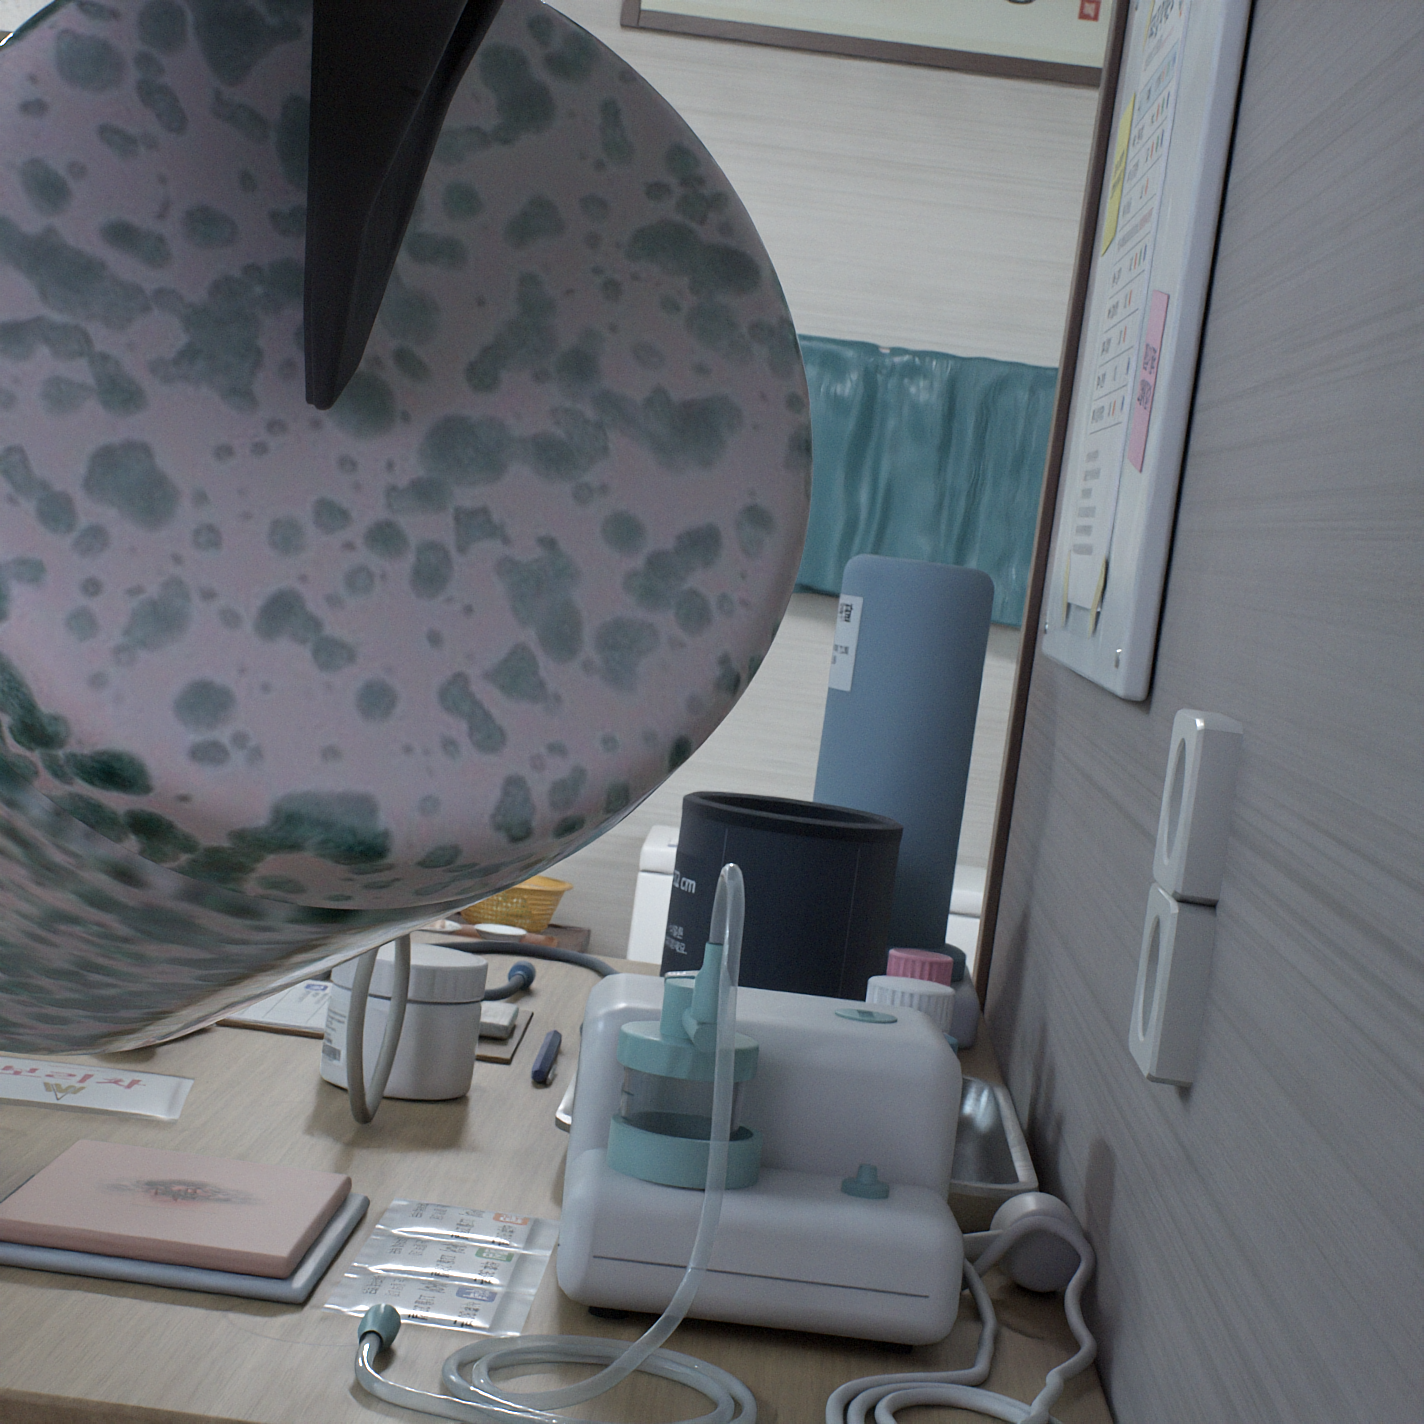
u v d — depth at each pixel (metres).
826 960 1.757
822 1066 1.212
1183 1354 0.995
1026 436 5.462
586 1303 1.155
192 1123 1.403
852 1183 1.177
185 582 0.409
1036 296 5.516
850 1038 1.218
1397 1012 0.731
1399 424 0.836
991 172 5.509
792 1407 1.082
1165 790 1.113
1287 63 1.185
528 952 2.036
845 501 5.473
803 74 5.514
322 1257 1.174
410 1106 1.503
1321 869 0.859
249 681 0.409
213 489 0.413
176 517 0.410
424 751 0.417
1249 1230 0.899
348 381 0.419
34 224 0.411
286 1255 1.135
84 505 0.405
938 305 5.524
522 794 0.421
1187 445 1.335
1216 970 1.033
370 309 0.418
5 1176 1.262
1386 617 0.814
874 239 5.523
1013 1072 1.786
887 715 1.927
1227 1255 0.933
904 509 5.474
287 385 0.421
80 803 0.417
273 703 0.410
